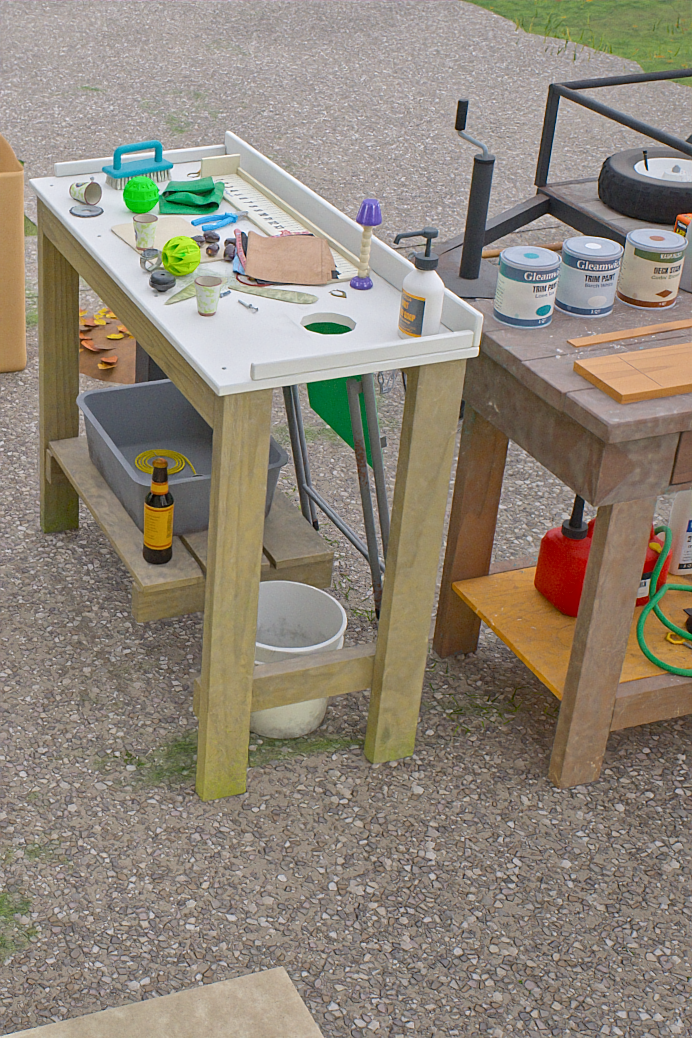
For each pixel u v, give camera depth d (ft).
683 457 8.865
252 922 8.953
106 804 9.829
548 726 10.431
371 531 11.102
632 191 14.585
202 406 8.815
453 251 14.141
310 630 10.645
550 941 8.795
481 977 8.576
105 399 11.949
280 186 10.868
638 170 14.935
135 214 10.707
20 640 11.386
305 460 12.285
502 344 9.404
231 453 8.663
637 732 10.372
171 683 10.916
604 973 8.589
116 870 9.333
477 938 8.822
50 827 9.666
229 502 8.815
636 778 9.975
